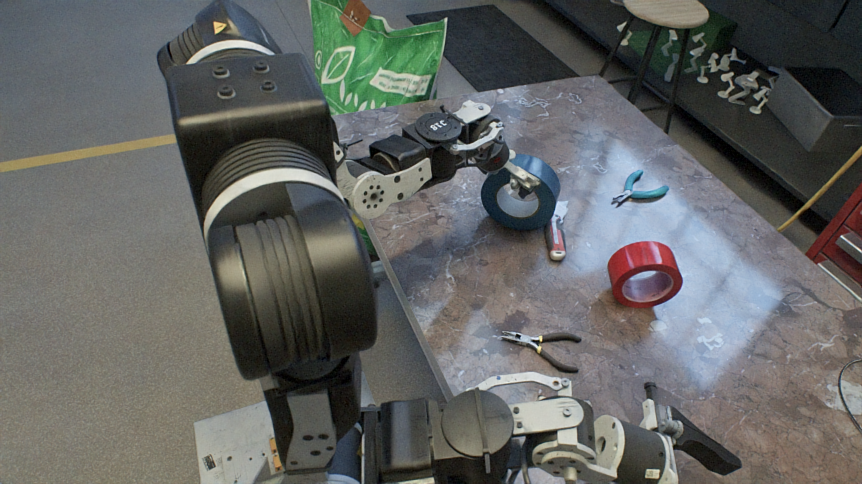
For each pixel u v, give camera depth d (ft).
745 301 3.269
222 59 1.614
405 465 1.578
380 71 4.928
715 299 3.259
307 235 1.136
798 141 7.967
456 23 10.939
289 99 1.385
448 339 2.903
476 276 3.223
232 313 1.060
